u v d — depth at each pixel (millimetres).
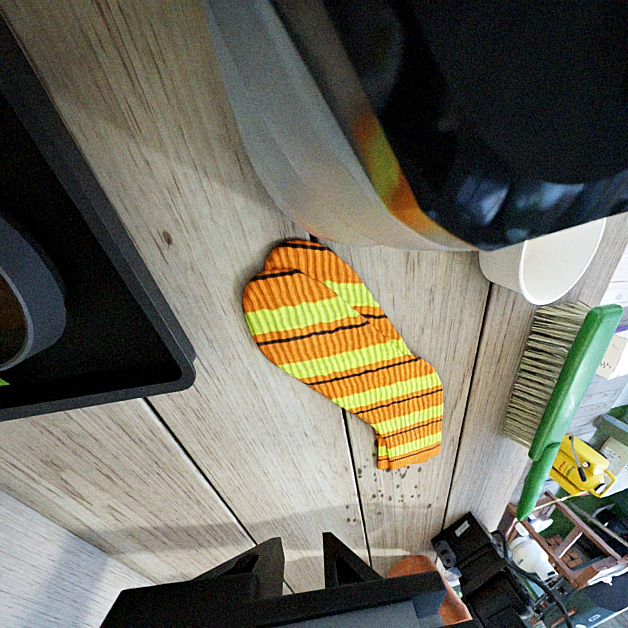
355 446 283
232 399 209
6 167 113
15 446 181
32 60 102
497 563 392
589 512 3358
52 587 211
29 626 191
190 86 116
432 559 556
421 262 190
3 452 181
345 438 272
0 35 90
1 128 107
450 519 465
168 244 144
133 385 153
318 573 434
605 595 1835
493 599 364
